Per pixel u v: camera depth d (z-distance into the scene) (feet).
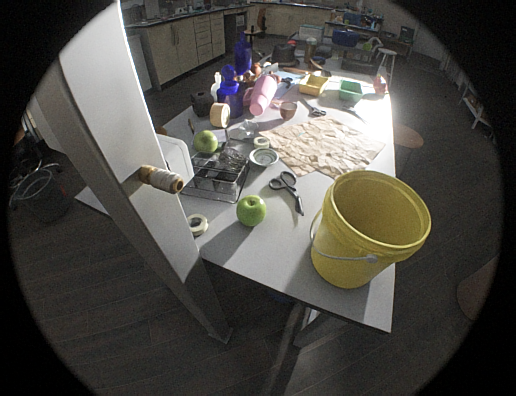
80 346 3.221
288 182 2.139
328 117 3.076
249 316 3.741
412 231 1.180
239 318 3.715
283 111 2.844
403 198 1.265
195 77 11.257
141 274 4.178
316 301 1.430
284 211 1.932
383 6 14.624
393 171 2.337
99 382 2.884
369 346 3.403
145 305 3.793
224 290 4.032
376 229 1.535
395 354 3.292
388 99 3.689
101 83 0.505
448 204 5.577
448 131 8.412
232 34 14.080
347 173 1.285
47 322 3.384
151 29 8.012
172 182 0.706
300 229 1.809
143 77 8.902
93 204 1.941
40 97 0.484
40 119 0.587
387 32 15.216
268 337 3.522
